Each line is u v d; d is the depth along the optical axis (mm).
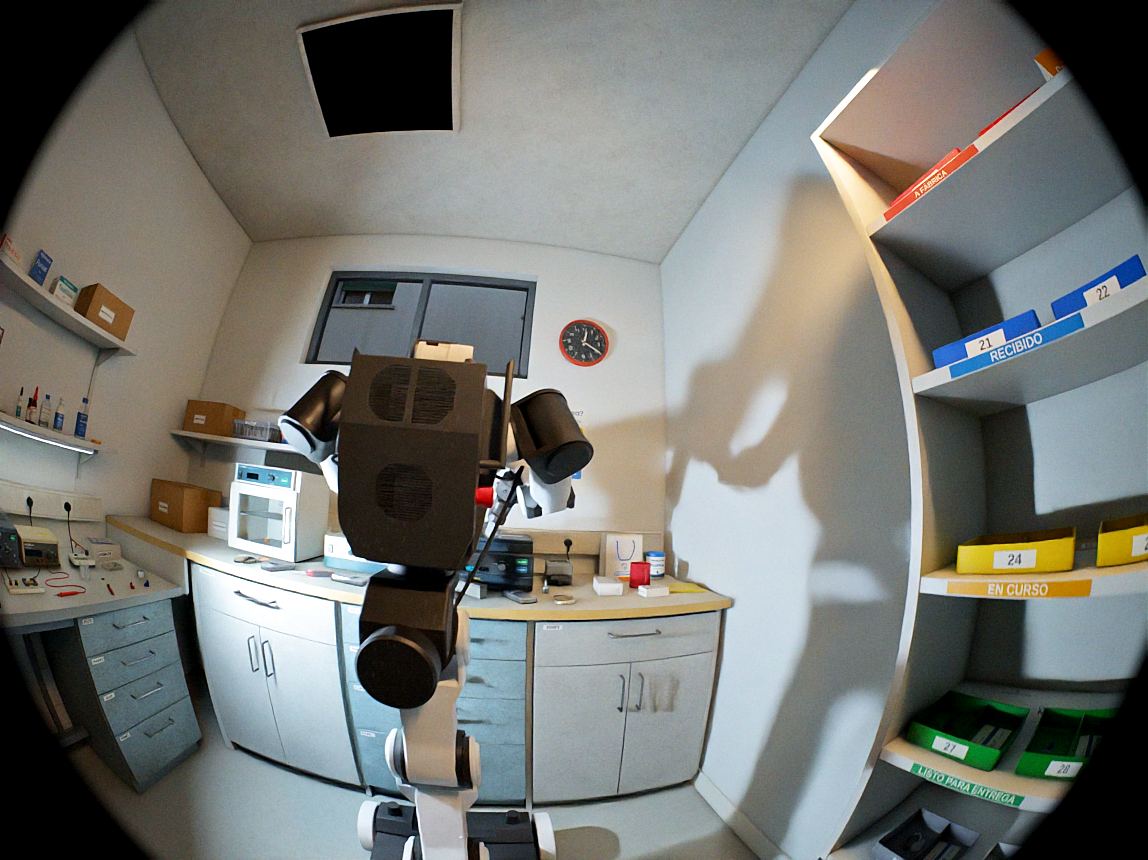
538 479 755
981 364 245
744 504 1169
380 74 778
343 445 443
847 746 508
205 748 540
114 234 491
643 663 1059
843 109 371
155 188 628
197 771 393
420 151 1228
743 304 1241
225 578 817
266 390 1484
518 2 599
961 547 268
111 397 697
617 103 1029
